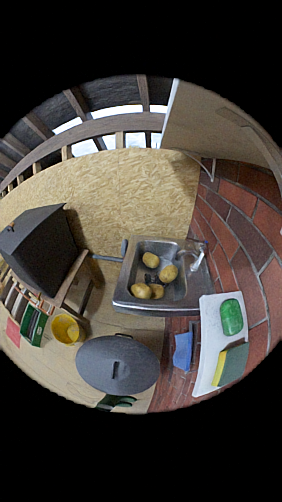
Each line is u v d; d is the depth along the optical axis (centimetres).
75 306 107.5
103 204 72.0
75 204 73.7
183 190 59.0
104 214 76.9
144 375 27.5
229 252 28.4
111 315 104.7
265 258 12.6
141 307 34.3
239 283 20.7
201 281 41.2
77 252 88.3
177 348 34.6
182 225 74.1
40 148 40.0
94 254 102.6
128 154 49.5
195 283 40.7
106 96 16.9
